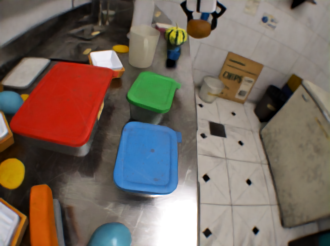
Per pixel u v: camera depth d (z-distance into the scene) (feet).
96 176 0.957
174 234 0.816
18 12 1.335
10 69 1.408
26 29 1.603
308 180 3.121
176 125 1.406
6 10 1.135
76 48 1.936
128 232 0.669
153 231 0.808
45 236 0.439
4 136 0.804
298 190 3.337
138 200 0.919
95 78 1.232
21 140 0.952
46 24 1.843
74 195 0.837
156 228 0.824
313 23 4.165
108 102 1.412
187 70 2.100
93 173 0.965
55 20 2.012
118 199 0.895
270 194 4.166
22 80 1.325
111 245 0.571
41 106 0.927
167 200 0.957
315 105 3.420
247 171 4.619
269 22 4.643
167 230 0.827
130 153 0.872
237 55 5.760
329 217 3.161
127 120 1.325
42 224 0.471
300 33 4.610
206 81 6.515
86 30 2.398
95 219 0.779
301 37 4.708
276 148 4.705
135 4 2.065
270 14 4.427
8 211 0.522
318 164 2.956
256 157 5.082
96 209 0.820
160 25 2.864
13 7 1.219
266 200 4.007
